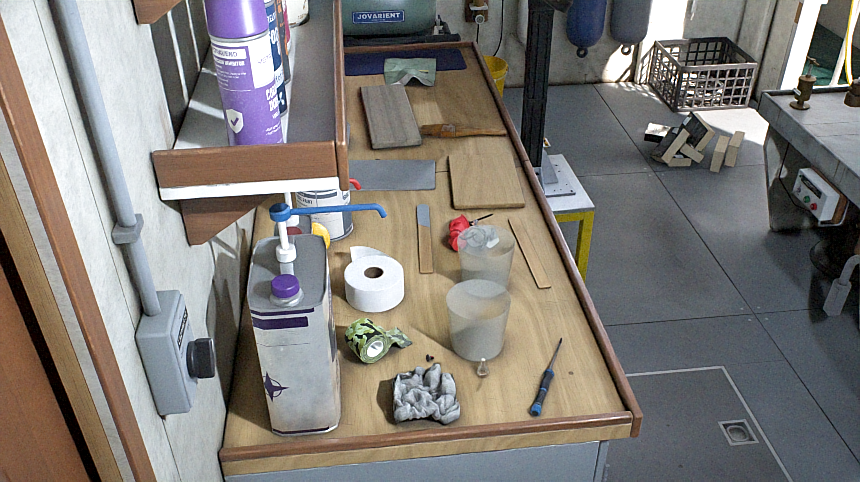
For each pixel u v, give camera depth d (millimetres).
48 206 549
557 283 1406
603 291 2871
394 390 1154
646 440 2286
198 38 1149
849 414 2364
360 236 1536
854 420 2344
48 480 623
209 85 1090
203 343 800
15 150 514
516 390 1186
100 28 702
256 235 1542
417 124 1947
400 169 1751
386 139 1842
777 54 3994
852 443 2271
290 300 987
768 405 2397
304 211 993
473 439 1110
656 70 4404
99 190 669
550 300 1366
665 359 2569
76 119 626
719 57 4397
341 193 1477
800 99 2747
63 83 604
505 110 1974
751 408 2387
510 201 1618
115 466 698
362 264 1378
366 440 1088
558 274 1428
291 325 997
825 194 2429
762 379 2489
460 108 2023
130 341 725
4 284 571
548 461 1156
